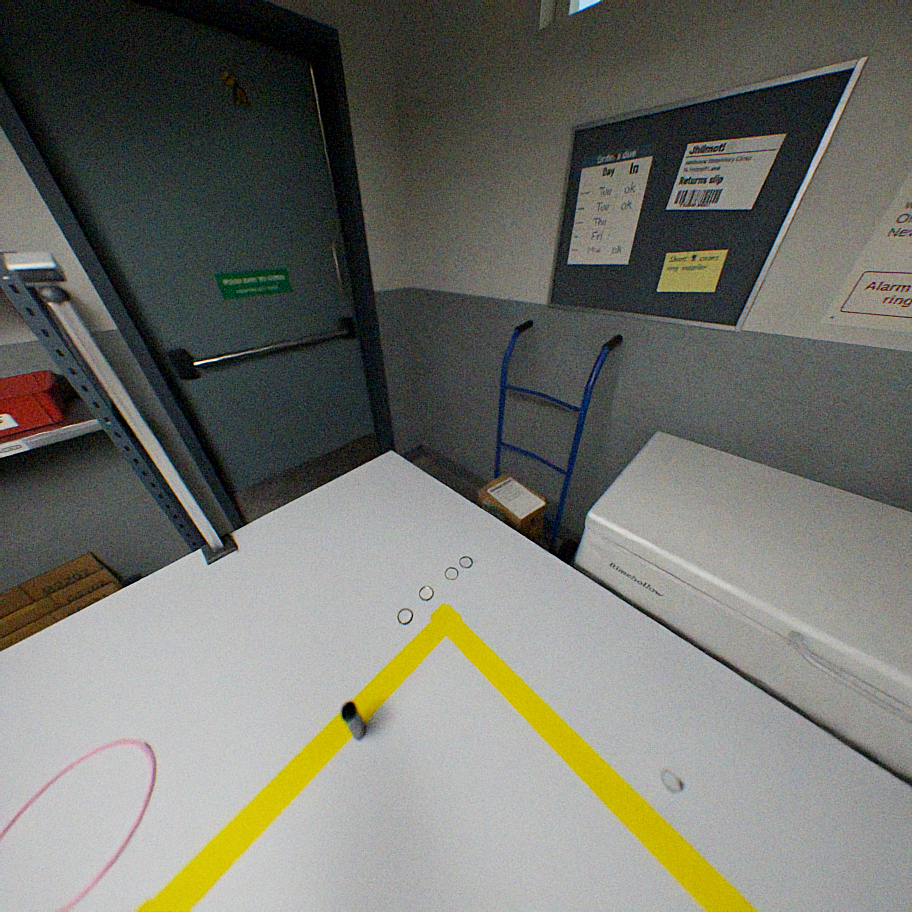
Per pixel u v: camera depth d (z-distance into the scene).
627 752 0.438
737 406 0.992
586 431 1.399
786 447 0.949
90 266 0.984
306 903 0.343
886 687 0.505
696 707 0.477
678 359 1.052
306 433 1.869
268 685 0.511
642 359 1.128
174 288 1.241
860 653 0.518
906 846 0.367
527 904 0.340
